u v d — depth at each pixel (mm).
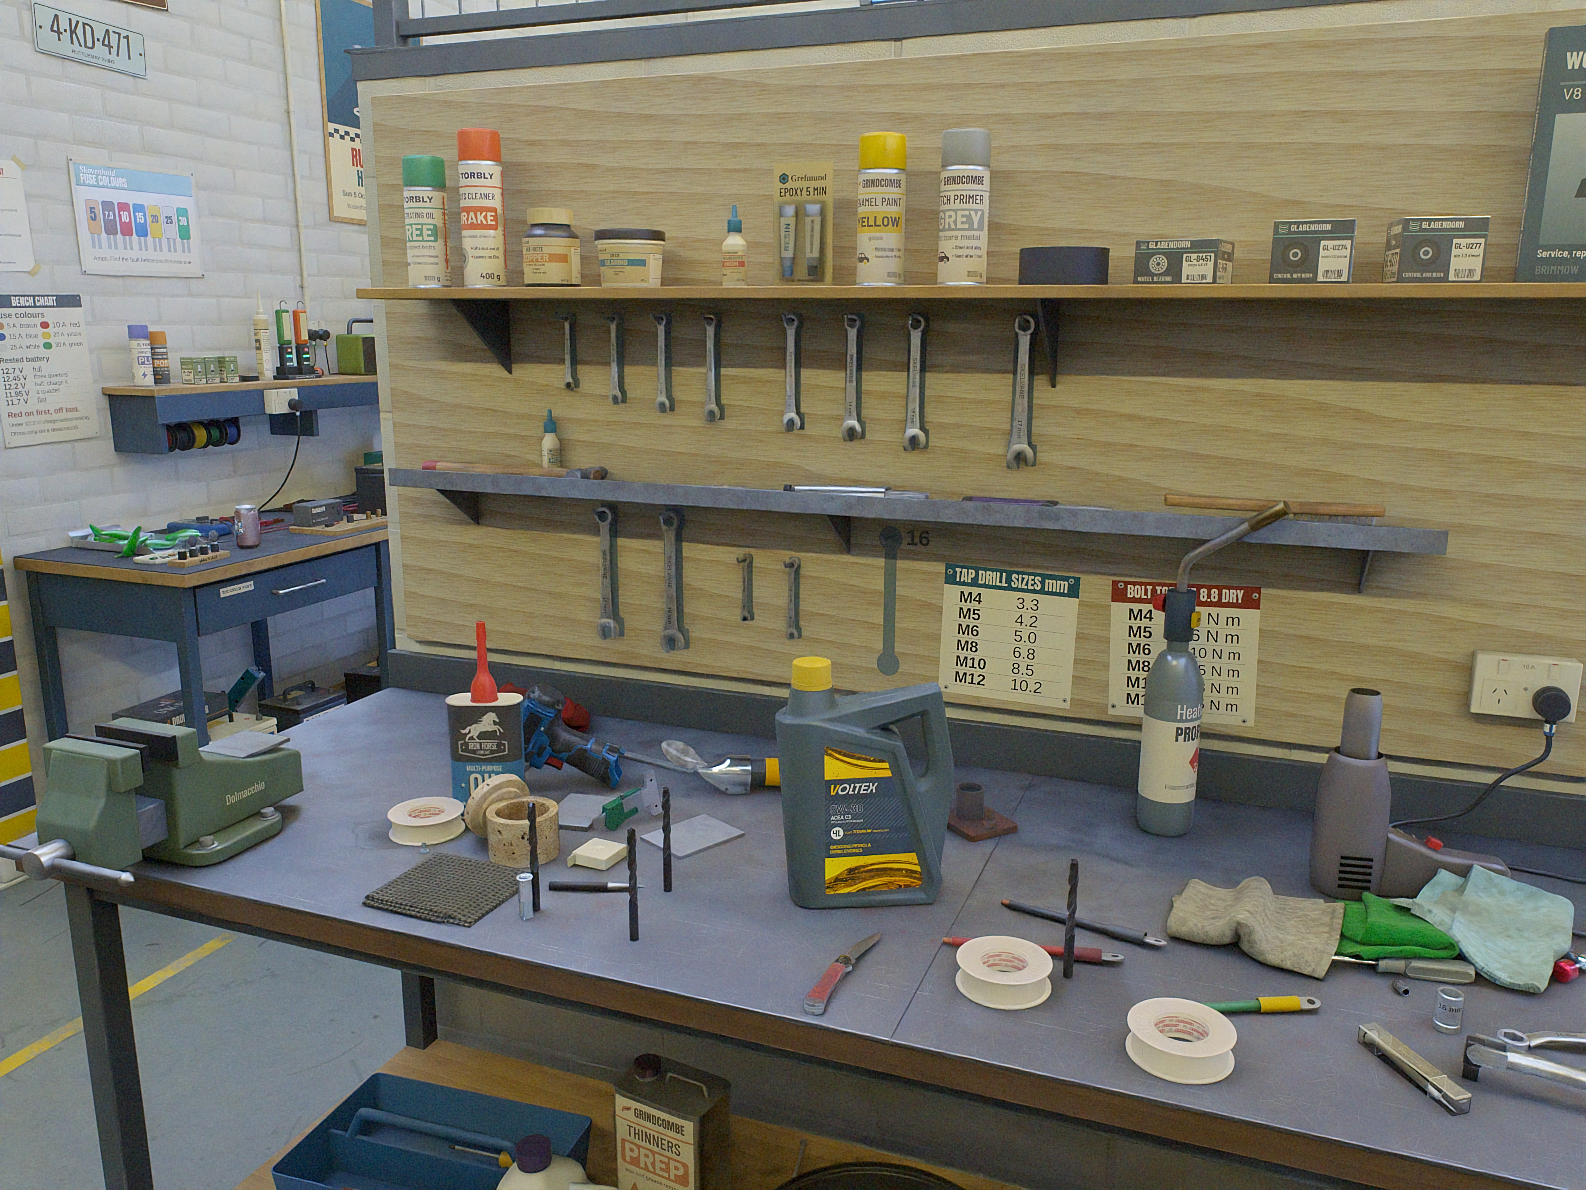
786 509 1763
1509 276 1492
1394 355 1554
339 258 4605
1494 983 1271
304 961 3044
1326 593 1641
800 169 1703
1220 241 1478
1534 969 1264
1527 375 1506
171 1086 2547
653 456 1966
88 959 1649
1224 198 1588
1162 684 1588
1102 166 1634
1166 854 1575
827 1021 1195
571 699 2125
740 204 1827
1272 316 1596
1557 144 1363
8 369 3436
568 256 1832
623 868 1525
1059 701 1804
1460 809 1639
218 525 3792
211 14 3976
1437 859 1437
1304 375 1597
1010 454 1734
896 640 1879
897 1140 2096
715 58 1824
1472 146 1478
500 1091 2217
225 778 1572
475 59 1962
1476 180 1484
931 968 1294
